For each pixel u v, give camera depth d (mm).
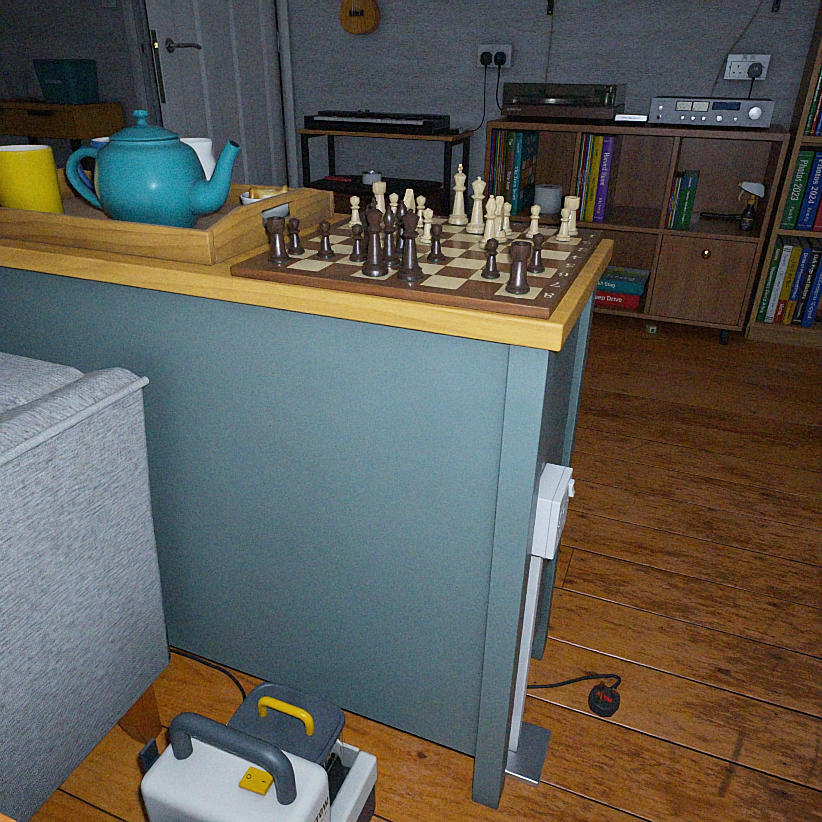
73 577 820
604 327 2811
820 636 1302
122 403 808
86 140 3894
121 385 804
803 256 2513
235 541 968
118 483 846
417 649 920
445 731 971
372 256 716
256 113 3192
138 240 819
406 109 3130
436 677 929
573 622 1327
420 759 1063
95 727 937
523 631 949
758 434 2010
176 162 842
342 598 934
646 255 2975
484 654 865
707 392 2264
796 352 2588
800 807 1001
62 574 800
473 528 795
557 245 853
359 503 846
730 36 2557
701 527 1604
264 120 3259
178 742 768
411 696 966
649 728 1117
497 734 920
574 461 1864
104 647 911
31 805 854
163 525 1016
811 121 2328
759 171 2681
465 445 749
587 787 1025
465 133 2936
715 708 1153
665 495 1721
